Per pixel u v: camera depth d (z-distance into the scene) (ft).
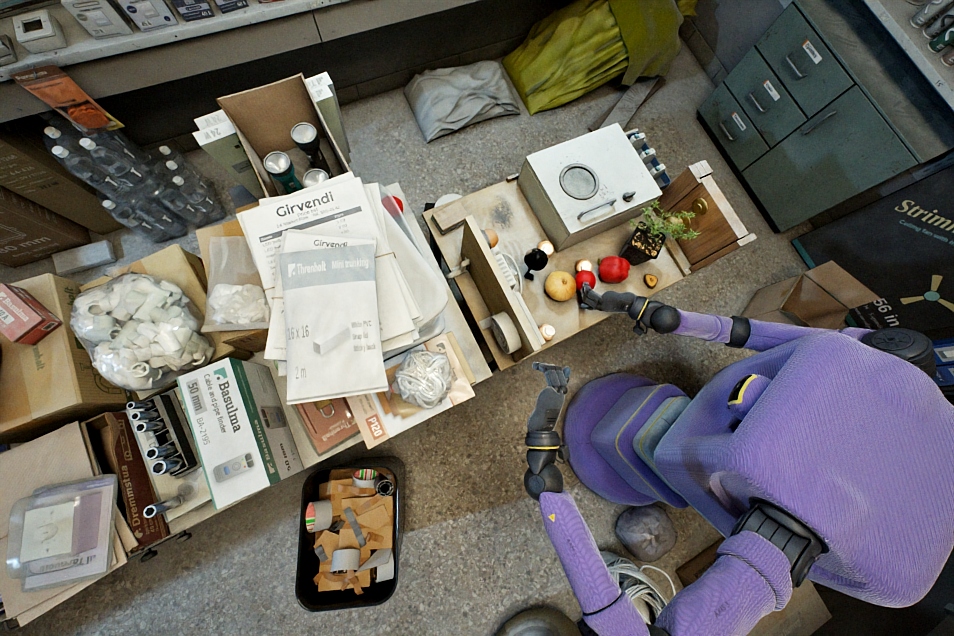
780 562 2.038
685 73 7.814
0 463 2.389
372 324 1.927
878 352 2.472
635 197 3.482
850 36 5.259
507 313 2.944
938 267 5.566
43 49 3.359
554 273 3.502
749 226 7.090
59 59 3.412
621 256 3.734
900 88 5.128
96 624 4.584
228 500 2.261
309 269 1.949
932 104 5.125
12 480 2.372
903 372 2.373
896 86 5.128
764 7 6.559
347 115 6.637
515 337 2.900
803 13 5.305
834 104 5.408
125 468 2.556
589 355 6.114
